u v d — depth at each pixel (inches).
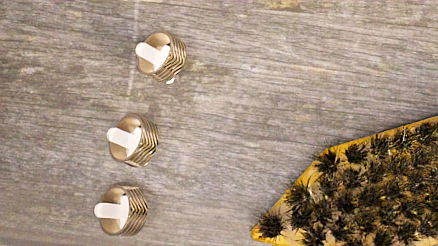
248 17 20.14
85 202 19.29
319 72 19.97
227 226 19.29
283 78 19.92
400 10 20.28
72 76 19.78
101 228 19.20
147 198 19.35
